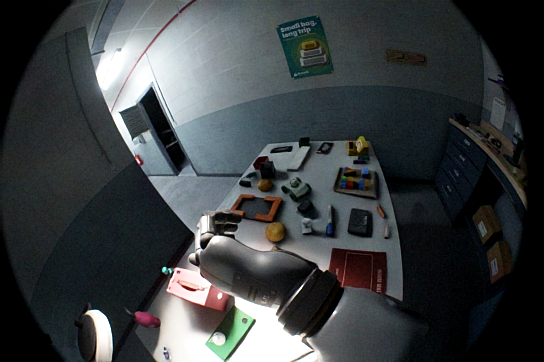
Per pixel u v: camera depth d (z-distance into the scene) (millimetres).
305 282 93
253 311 314
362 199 498
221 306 316
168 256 1379
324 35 830
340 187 568
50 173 354
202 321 305
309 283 92
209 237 128
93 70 484
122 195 969
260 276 103
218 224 193
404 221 1041
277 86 1343
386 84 880
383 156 1331
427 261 669
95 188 739
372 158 664
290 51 1047
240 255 114
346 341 52
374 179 527
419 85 695
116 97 2306
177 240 1505
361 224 405
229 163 2393
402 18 359
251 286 104
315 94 1257
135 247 1050
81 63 344
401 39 518
